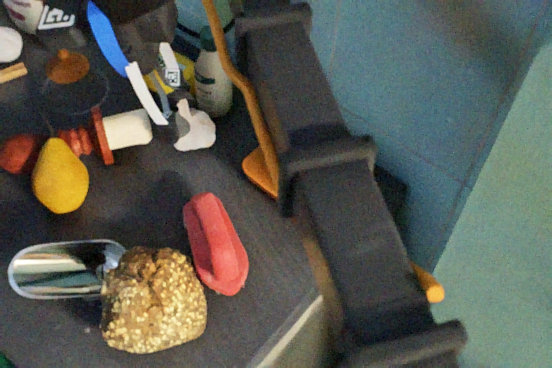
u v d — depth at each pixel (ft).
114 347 2.376
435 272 2.167
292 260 2.599
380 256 1.134
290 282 2.546
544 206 1.664
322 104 1.327
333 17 2.477
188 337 2.355
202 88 2.834
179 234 2.643
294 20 1.450
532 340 2.074
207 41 2.655
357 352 1.015
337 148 1.231
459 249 2.003
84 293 2.414
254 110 1.475
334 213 1.178
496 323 2.138
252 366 2.410
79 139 2.682
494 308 2.090
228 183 2.788
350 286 1.100
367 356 1.005
